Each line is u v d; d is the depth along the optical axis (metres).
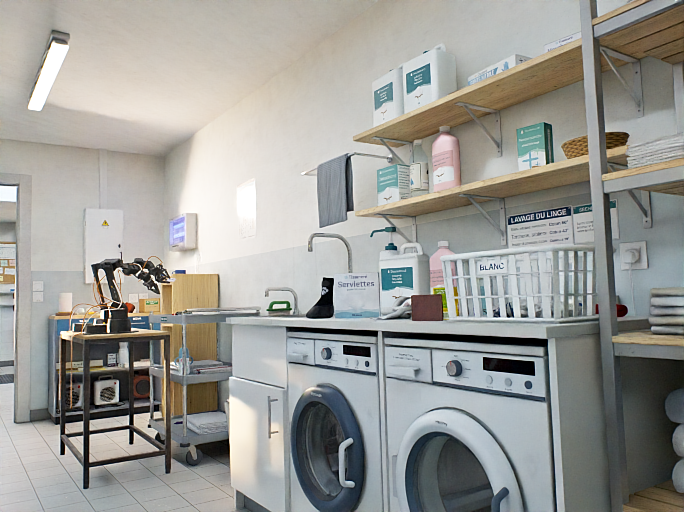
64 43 3.157
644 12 1.307
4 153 5.076
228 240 4.437
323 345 2.127
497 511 1.335
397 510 1.768
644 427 1.486
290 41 3.337
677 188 1.512
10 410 5.599
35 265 5.141
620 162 1.660
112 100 4.211
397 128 2.441
